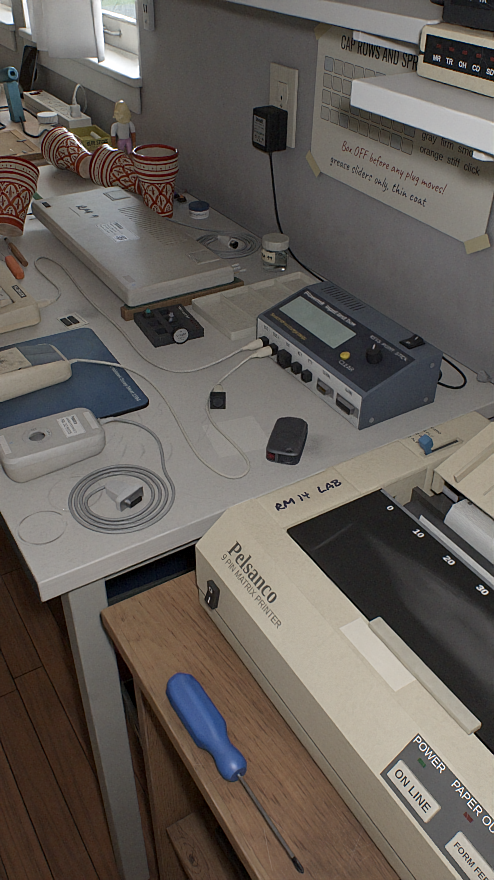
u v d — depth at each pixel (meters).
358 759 0.485
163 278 1.041
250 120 1.261
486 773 0.444
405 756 0.465
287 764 0.558
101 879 1.138
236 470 0.773
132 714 1.269
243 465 0.780
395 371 0.816
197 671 0.623
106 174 1.411
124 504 0.717
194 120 1.424
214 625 0.662
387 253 1.066
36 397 0.867
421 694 0.488
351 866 0.499
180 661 0.631
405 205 0.998
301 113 1.136
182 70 1.405
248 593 0.582
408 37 0.582
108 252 1.111
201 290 1.069
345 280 1.171
